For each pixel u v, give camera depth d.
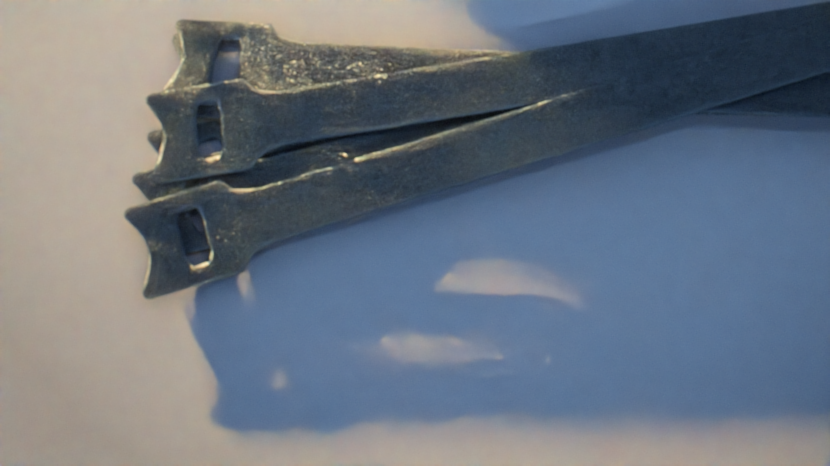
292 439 0.432
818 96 0.452
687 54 0.457
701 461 0.425
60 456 0.433
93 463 0.432
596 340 0.438
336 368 0.439
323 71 0.467
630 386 0.433
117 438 0.435
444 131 0.460
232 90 0.464
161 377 0.440
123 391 0.439
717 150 0.457
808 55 0.454
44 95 0.473
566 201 0.453
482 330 0.441
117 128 0.468
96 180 0.463
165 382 0.440
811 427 0.426
